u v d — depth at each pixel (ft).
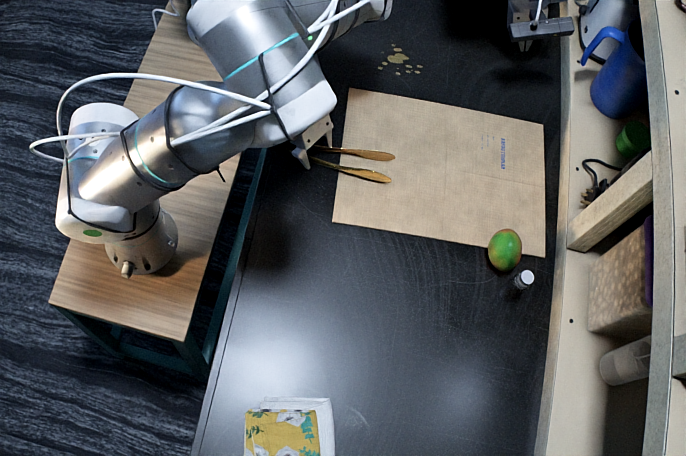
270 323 3.606
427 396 3.488
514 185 3.874
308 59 2.122
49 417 6.040
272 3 2.093
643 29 2.900
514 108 4.069
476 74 4.145
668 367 2.231
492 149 3.950
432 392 3.495
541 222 3.801
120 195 2.770
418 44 4.210
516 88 4.120
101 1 7.591
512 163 3.922
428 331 3.601
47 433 5.992
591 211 3.310
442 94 4.086
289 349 3.563
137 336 6.303
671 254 2.375
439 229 3.775
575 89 3.943
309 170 3.897
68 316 4.522
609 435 3.256
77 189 2.941
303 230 3.777
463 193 3.850
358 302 3.649
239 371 3.522
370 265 3.717
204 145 2.350
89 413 6.062
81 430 6.010
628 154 3.749
